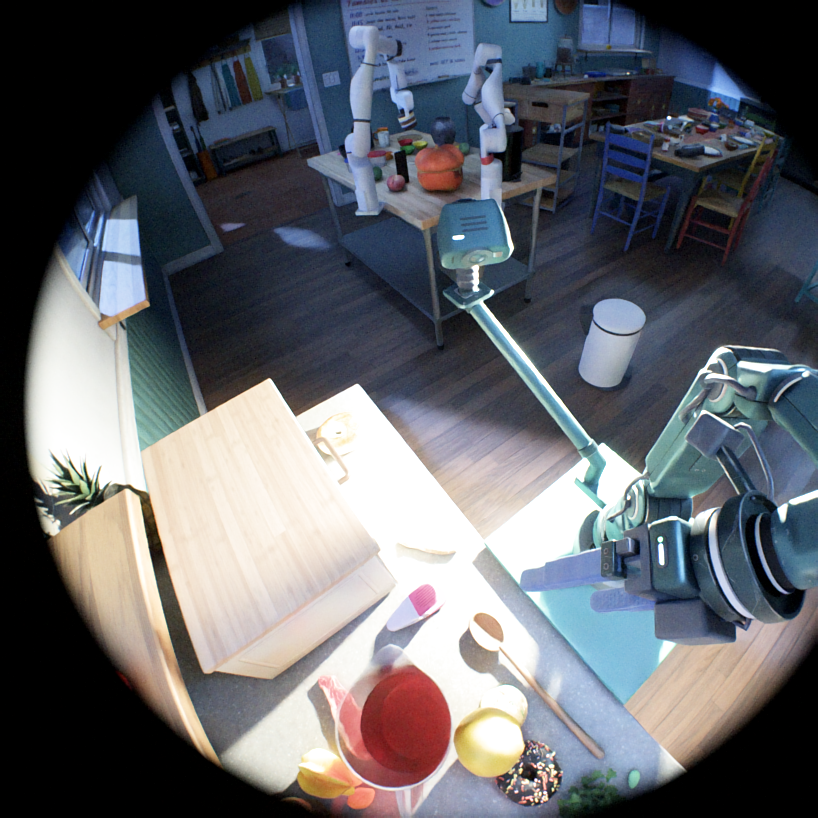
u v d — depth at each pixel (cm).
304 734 49.8
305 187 447.0
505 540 66.3
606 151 271.7
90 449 79.5
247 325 267.7
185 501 54.0
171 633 59.0
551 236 325.4
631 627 55.8
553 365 224.0
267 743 48.7
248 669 47.1
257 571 47.1
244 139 529.0
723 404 29.8
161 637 39.8
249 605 44.3
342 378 226.7
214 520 51.9
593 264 293.2
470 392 213.9
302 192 436.0
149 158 263.9
